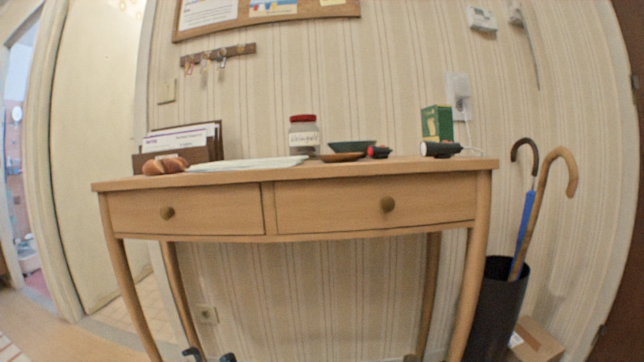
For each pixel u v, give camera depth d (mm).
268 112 743
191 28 701
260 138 753
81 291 997
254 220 478
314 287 806
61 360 572
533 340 627
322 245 788
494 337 587
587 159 564
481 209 465
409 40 707
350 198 470
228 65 727
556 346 535
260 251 795
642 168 305
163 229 485
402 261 790
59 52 826
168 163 488
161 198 477
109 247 495
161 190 475
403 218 472
